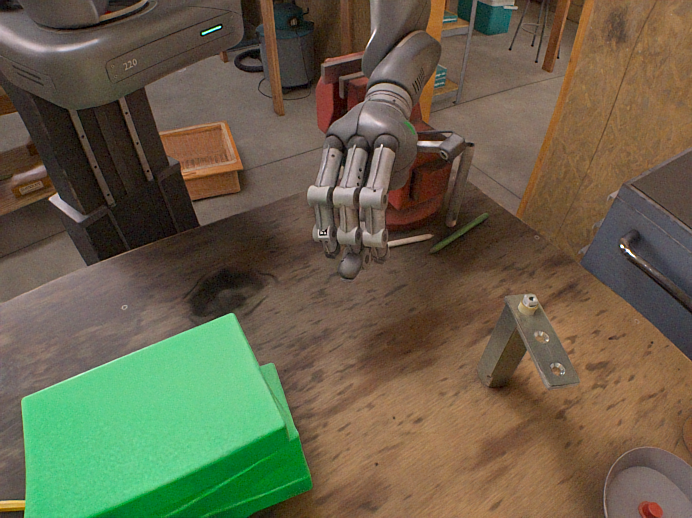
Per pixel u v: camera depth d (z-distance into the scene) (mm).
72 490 282
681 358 543
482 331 574
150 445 310
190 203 908
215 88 3103
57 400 330
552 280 638
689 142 1270
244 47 3647
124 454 304
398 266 654
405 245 686
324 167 451
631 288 838
